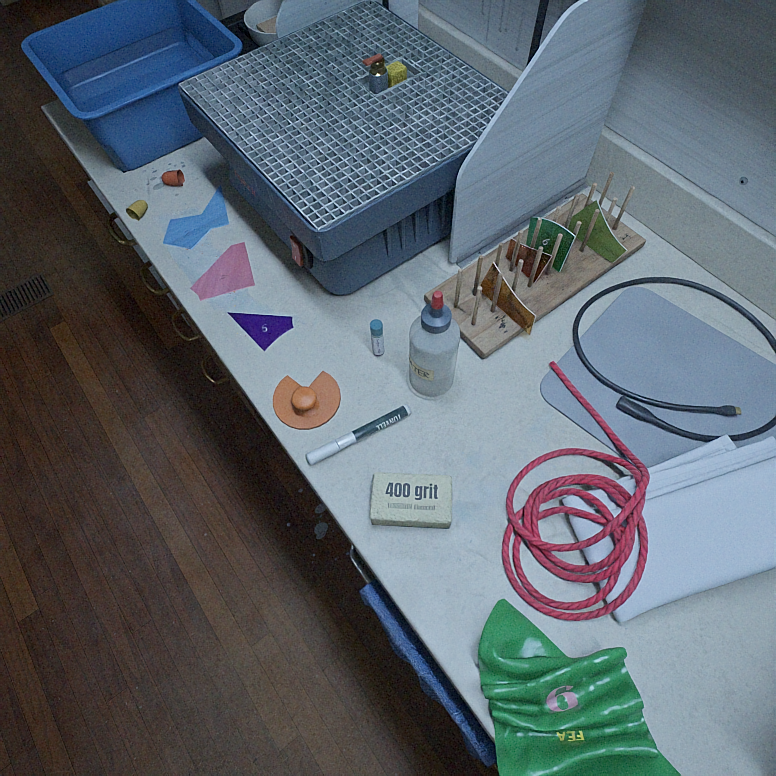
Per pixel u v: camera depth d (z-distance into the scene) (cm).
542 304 72.6
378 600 63.4
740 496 54.4
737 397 66.6
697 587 53.0
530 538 57.8
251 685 130.2
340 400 68.8
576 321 72.4
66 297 189.2
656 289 75.5
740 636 54.6
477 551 59.5
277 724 126.2
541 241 75.2
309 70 74.7
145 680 131.5
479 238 77.9
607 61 66.3
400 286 77.3
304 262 75.2
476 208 71.7
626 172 78.3
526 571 58.3
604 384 68.1
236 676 131.2
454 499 62.3
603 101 72.3
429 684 59.9
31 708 129.6
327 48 76.8
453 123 68.6
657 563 54.7
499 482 63.1
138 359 175.8
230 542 146.6
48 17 276.9
